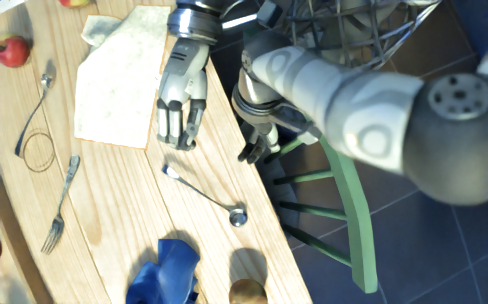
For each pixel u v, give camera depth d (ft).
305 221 4.131
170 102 1.079
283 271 1.691
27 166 1.756
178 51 1.099
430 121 0.464
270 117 1.196
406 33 1.660
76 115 1.746
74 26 1.832
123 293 1.686
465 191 0.450
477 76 0.471
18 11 1.852
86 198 1.736
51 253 1.708
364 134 0.579
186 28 1.047
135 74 1.790
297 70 0.788
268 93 1.149
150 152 1.756
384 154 0.561
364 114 0.573
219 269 1.695
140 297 1.627
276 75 0.868
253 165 1.744
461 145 0.423
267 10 1.058
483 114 0.411
